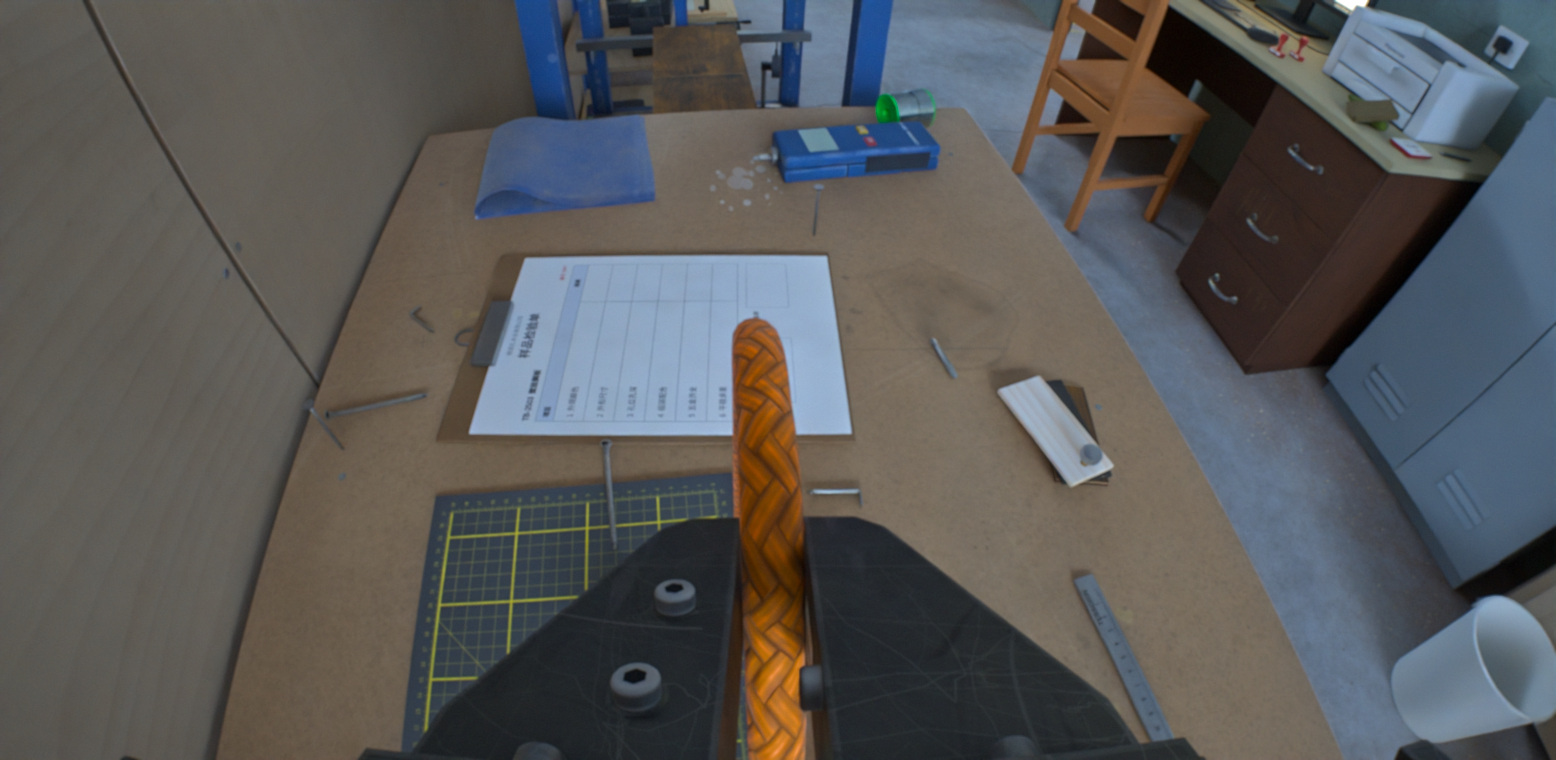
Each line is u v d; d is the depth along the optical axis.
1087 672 0.378
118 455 0.290
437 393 0.507
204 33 0.362
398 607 0.390
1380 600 1.208
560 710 0.070
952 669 0.077
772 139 0.726
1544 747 0.930
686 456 0.478
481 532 0.426
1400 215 1.221
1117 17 2.108
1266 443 1.506
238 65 0.405
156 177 0.327
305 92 0.504
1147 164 2.405
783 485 0.116
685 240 0.643
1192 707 0.360
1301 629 1.176
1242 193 1.548
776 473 0.117
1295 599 1.222
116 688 0.259
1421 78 1.129
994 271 0.630
